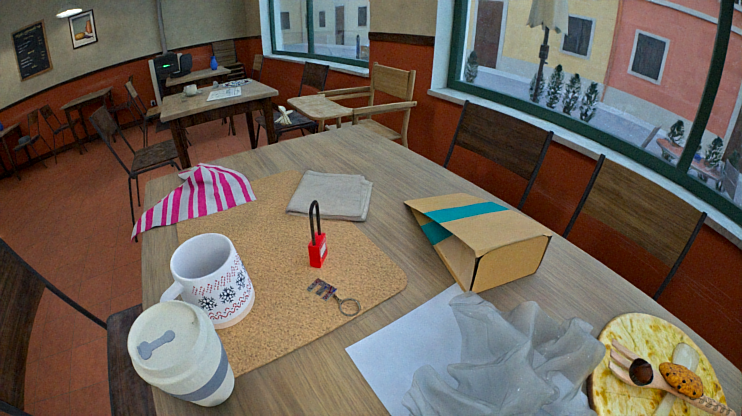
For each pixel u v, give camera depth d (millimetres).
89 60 2832
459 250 444
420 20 1370
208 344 219
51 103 2697
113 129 1426
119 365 506
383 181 680
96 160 2701
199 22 3590
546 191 1109
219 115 1489
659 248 524
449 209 513
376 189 649
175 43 3542
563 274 419
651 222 548
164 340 210
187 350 207
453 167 1558
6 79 2014
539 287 401
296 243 494
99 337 961
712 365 193
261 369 304
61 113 2871
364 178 689
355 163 759
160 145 1698
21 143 2331
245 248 479
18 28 1828
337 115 1184
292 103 1353
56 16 1972
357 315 373
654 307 325
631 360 246
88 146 3178
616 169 628
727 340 415
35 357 757
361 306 386
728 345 407
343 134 940
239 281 345
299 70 2843
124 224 1689
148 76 3536
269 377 296
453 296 399
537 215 1182
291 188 647
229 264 325
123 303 1149
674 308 648
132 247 1500
